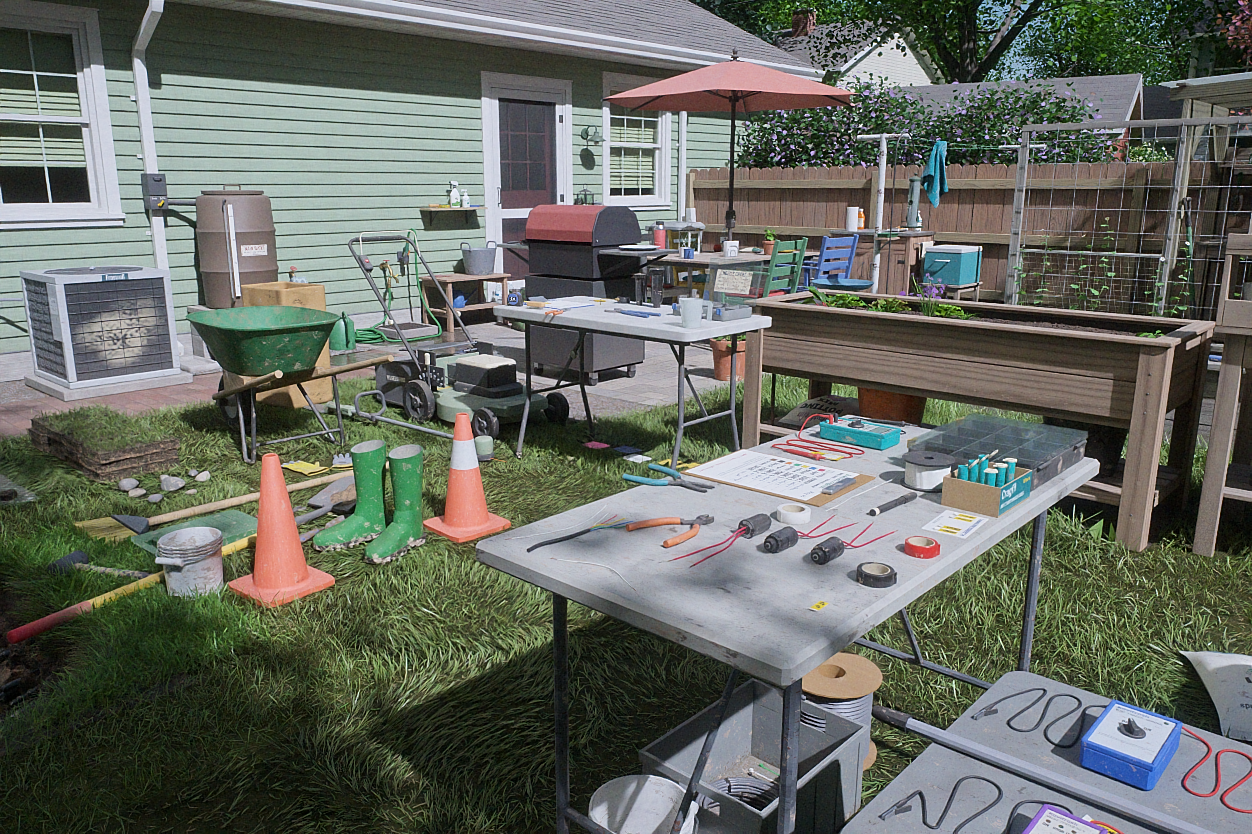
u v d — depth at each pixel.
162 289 6.256
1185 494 3.893
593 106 10.129
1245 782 1.238
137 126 6.849
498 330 8.751
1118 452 3.770
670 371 6.835
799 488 1.817
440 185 8.855
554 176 9.880
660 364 7.098
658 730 2.341
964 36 22.959
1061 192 8.635
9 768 2.190
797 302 4.707
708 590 1.372
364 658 2.661
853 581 1.403
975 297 9.108
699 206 11.433
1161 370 3.313
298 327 4.477
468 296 8.970
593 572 1.436
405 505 3.466
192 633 2.772
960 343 3.811
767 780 2.136
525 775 2.154
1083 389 3.521
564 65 9.733
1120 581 3.165
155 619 2.900
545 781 2.112
